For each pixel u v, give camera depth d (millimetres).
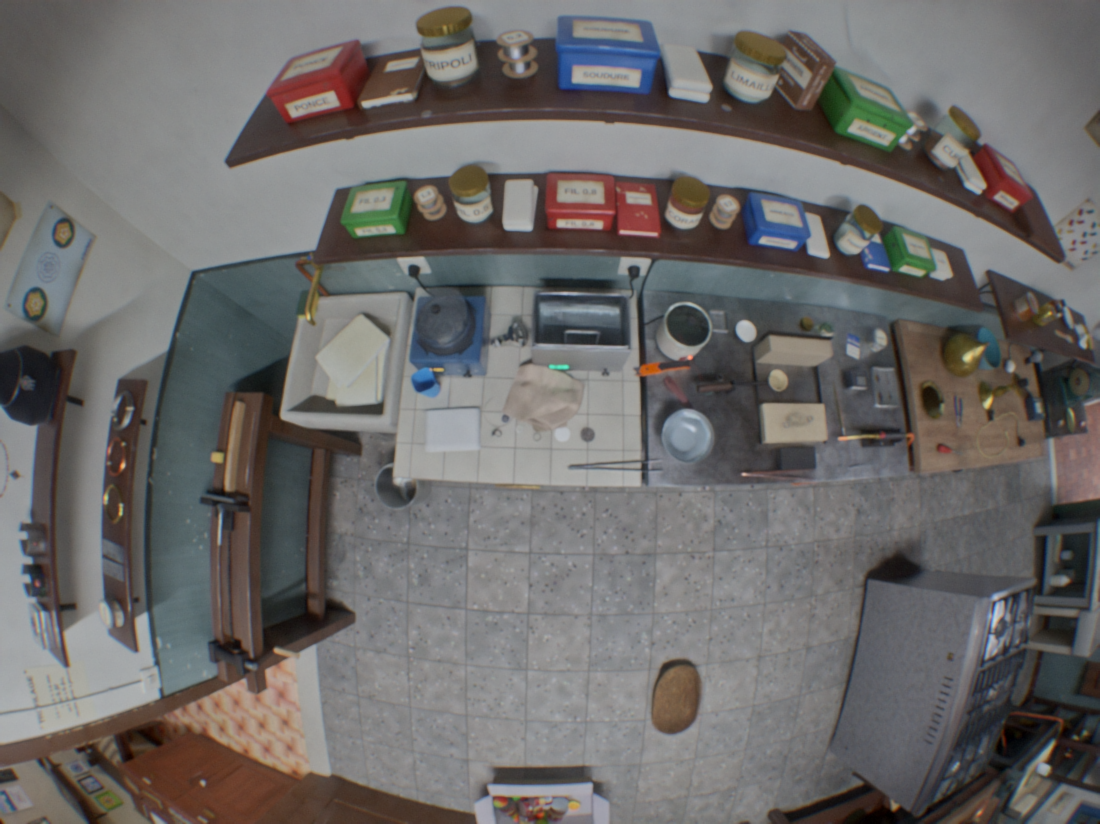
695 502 1939
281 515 1638
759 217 688
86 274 604
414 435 1168
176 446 1024
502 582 1864
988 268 799
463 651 1779
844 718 1485
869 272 731
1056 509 1699
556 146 715
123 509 681
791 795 1459
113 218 659
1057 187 381
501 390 1196
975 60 270
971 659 851
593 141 698
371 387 1284
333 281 1221
